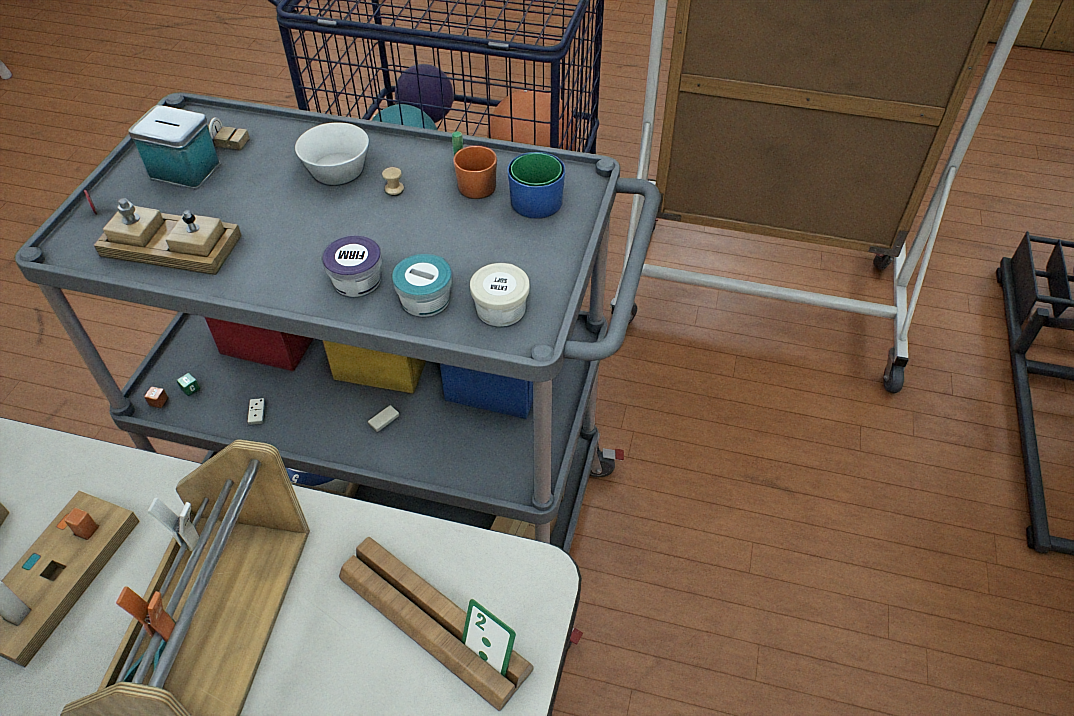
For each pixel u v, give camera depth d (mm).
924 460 2050
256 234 1292
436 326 1169
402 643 998
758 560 1886
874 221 2129
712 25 1869
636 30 3331
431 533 1090
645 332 2320
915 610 1809
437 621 999
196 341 1640
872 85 1877
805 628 1786
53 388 2212
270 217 1317
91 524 1060
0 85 3120
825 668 1732
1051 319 2095
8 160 2832
